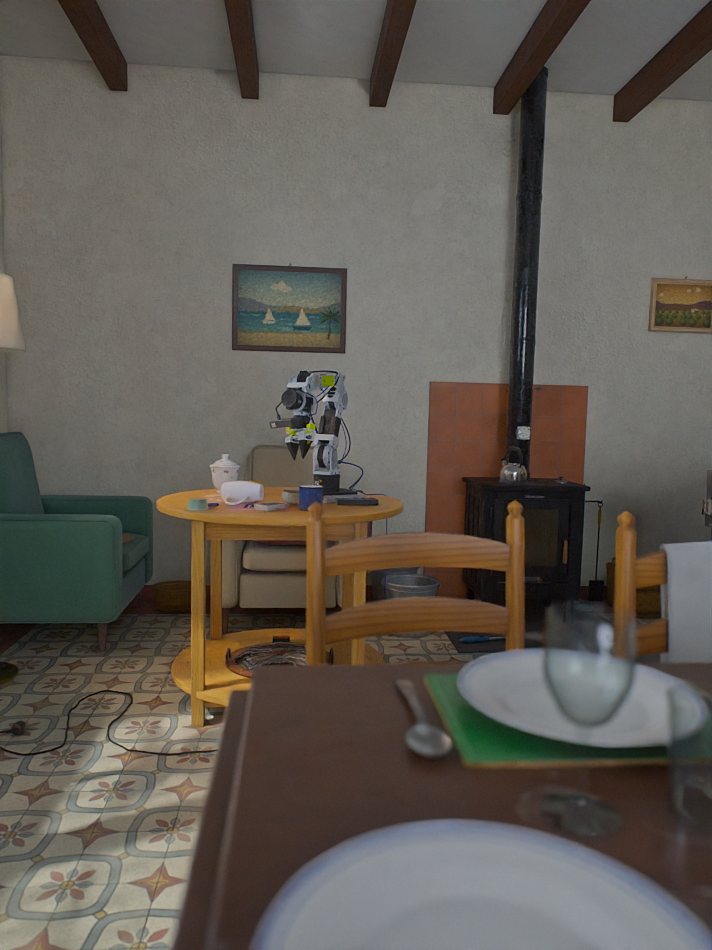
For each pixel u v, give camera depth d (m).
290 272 3.882
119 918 1.503
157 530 3.959
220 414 3.929
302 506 2.378
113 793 1.986
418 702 0.754
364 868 0.448
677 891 0.481
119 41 3.491
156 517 3.952
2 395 3.759
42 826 1.823
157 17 3.267
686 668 0.911
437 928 0.417
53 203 3.751
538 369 4.059
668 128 3.993
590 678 0.828
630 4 3.074
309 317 3.914
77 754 2.201
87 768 2.118
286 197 3.850
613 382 4.104
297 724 0.722
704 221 4.061
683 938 0.393
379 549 1.262
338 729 0.713
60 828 1.816
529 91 3.653
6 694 2.640
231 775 0.677
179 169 3.790
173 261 3.831
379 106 3.836
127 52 3.598
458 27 3.291
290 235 3.871
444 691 0.801
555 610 3.939
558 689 0.804
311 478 3.746
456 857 0.464
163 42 3.491
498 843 0.476
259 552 3.323
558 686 0.813
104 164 3.755
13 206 3.736
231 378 3.916
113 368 3.857
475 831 0.486
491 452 4.069
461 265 3.966
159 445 3.917
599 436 4.127
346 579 2.954
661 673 0.810
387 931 0.413
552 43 3.143
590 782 0.622
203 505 2.339
